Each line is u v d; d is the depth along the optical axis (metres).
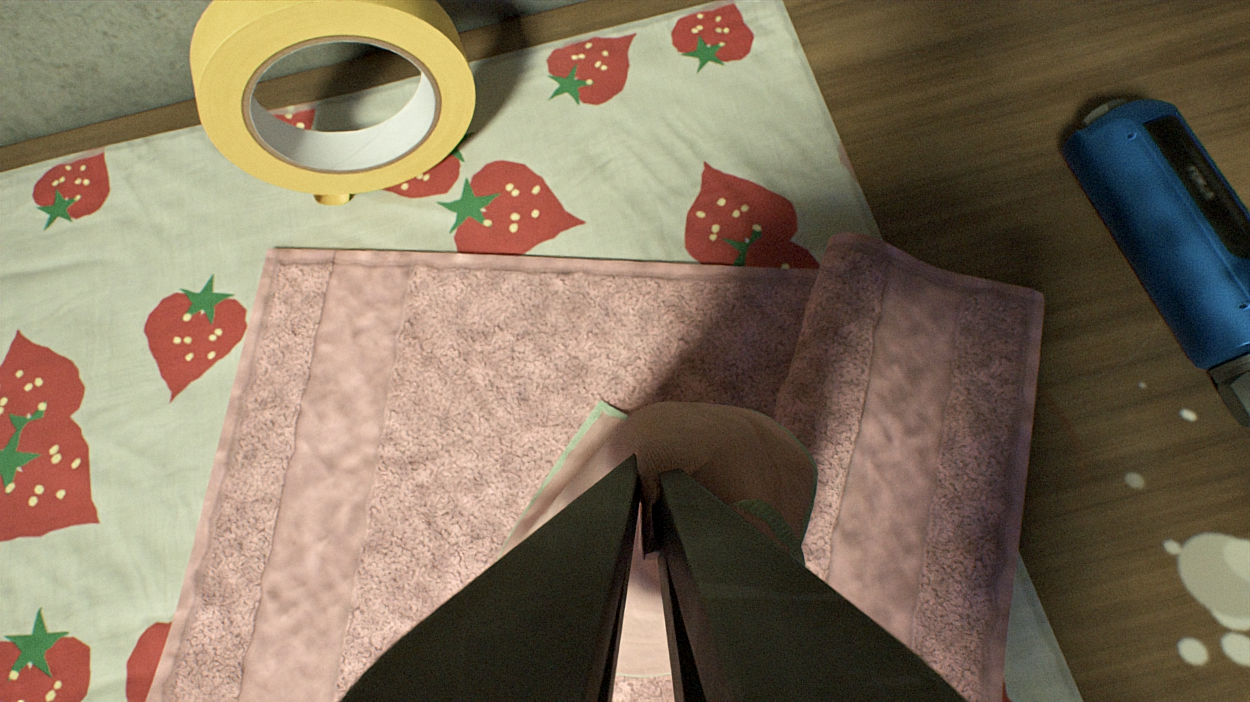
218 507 0.321
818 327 0.314
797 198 0.355
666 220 0.357
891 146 0.362
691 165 0.366
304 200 0.375
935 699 0.060
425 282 0.350
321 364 0.340
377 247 0.363
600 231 0.357
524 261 0.350
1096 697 0.277
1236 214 0.290
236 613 0.306
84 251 0.375
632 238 0.355
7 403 0.349
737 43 0.389
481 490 0.315
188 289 0.363
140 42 0.369
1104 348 0.321
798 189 0.357
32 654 0.310
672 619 0.097
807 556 0.282
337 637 0.299
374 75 0.400
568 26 0.402
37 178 0.392
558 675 0.062
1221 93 0.359
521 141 0.378
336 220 0.370
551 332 0.337
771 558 0.082
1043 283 0.333
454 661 0.063
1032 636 0.284
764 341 0.328
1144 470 0.303
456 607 0.071
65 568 0.321
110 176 0.389
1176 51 0.368
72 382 0.350
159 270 0.368
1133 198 0.308
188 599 0.309
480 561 0.305
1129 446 0.306
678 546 0.090
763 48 0.386
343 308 0.349
